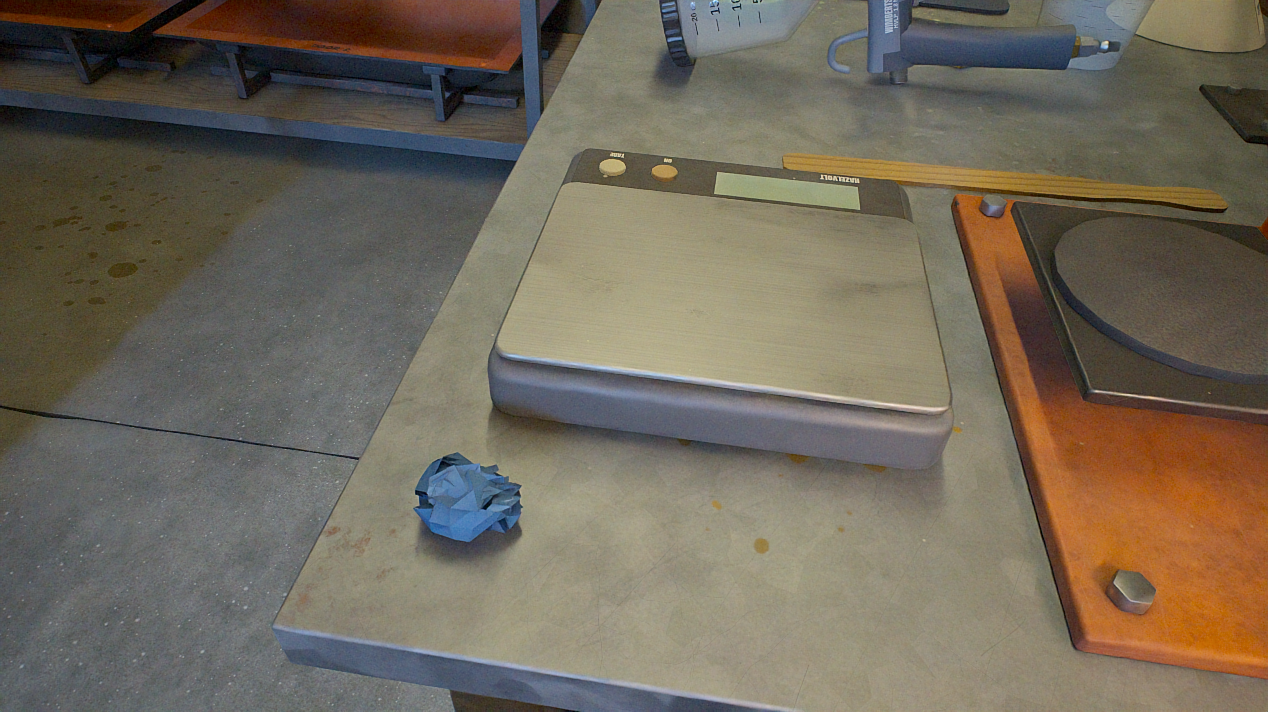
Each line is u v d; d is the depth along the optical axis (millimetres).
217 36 2113
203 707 1130
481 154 2125
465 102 2258
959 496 353
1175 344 337
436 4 2551
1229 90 678
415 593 307
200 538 1336
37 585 1261
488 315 433
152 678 1158
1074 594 305
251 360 1659
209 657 1185
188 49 2457
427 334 419
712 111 630
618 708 297
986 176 562
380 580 311
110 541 1325
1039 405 380
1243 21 765
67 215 2027
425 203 2133
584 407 356
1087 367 333
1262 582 312
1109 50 638
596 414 358
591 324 361
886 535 336
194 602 1249
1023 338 417
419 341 1723
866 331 365
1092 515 333
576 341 352
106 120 2410
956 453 371
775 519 340
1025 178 562
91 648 1188
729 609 307
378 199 2139
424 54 2077
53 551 1307
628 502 343
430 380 394
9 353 1647
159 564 1297
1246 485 348
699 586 314
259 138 2363
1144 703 286
